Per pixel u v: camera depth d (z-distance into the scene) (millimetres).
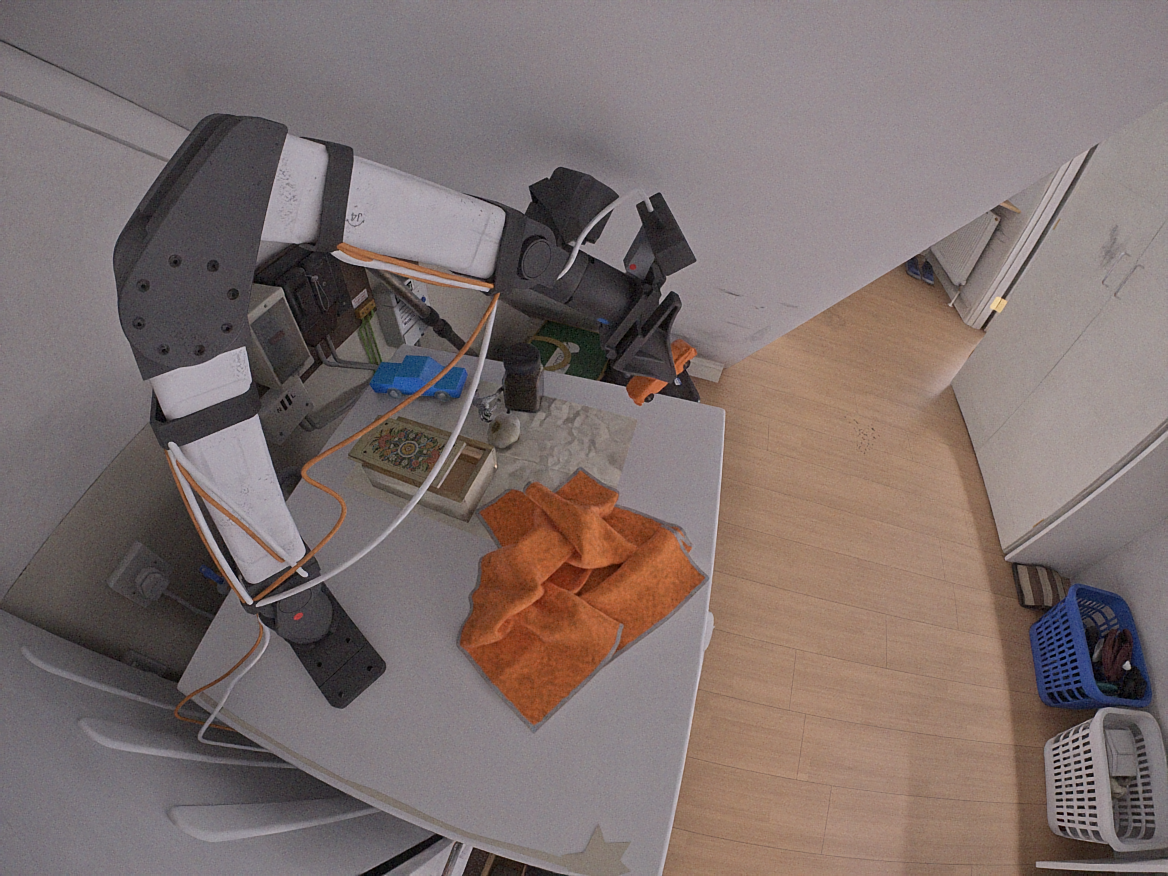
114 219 382
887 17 144
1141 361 852
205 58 264
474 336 324
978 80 152
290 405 733
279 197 177
